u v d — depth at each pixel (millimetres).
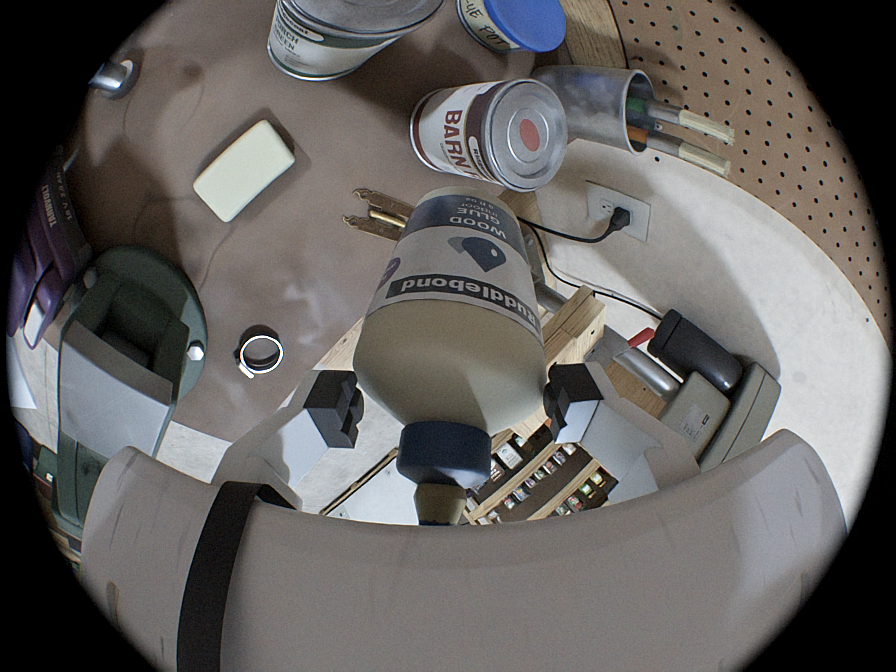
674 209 297
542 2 102
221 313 187
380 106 166
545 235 669
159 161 86
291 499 54
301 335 253
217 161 112
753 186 134
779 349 224
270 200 166
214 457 1204
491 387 74
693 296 378
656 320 530
